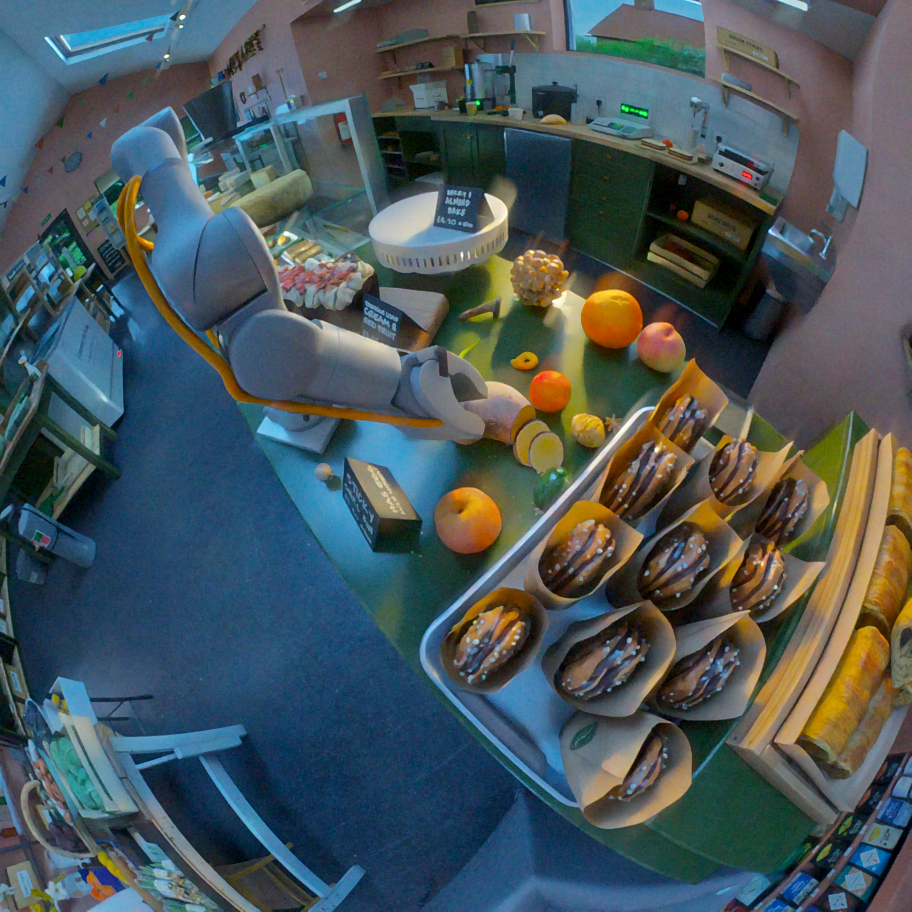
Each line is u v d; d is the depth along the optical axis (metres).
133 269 3.979
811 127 0.592
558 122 1.619
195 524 1.497
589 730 0.241
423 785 0.906
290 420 0.525
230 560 1.390
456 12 1.402
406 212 0.671
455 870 0.695
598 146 1.500
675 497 0.368
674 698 0.216
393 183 3.394
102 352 1.974
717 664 0.202
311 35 1.573
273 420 0.548
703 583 0.243
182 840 0.299
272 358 0.214
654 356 0.499
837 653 0.138
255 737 0.998
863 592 0.150
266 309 0.211
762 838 0.086
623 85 1.355
